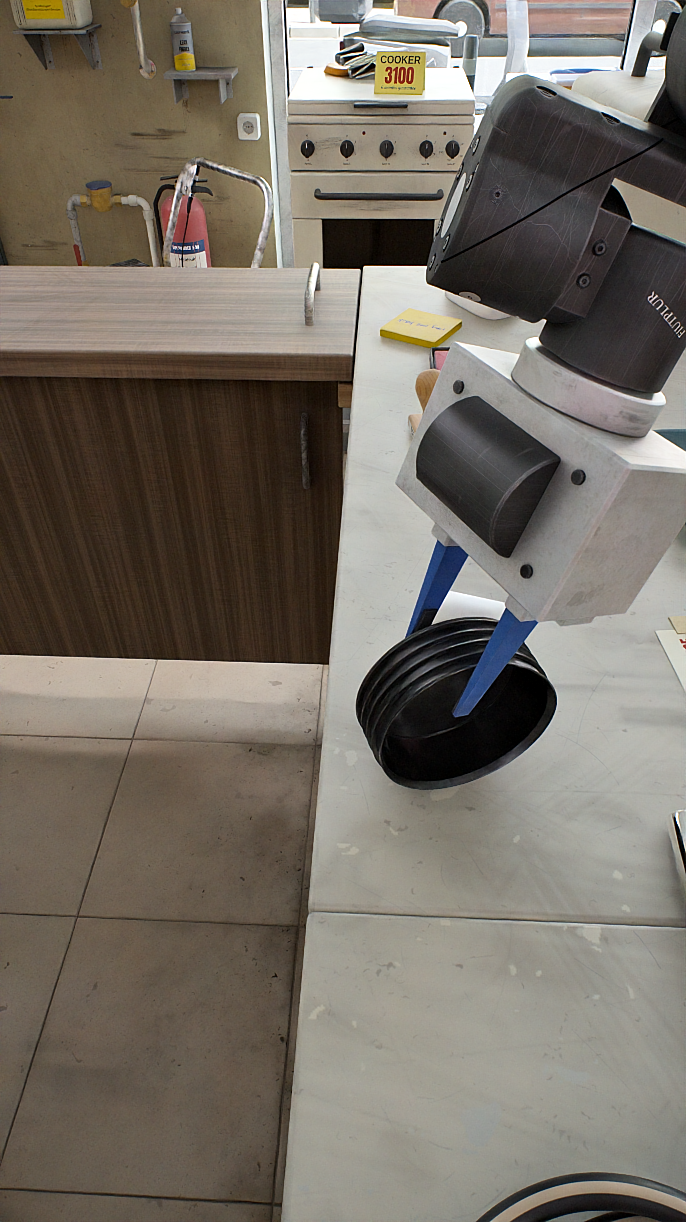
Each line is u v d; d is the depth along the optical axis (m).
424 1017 0.377
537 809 0.462
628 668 0.546
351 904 0.420
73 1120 1.168
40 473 1.390
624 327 0.296
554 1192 0.312
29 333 0.987
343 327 0.994
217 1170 1.120
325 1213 0.321
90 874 1.467
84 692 1.799
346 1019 0.376
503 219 0.275
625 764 0.486
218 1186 1.106
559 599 0.322
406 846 0.445
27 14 2.345
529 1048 0.366
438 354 0.891
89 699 1.784
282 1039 1.248
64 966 1.337
